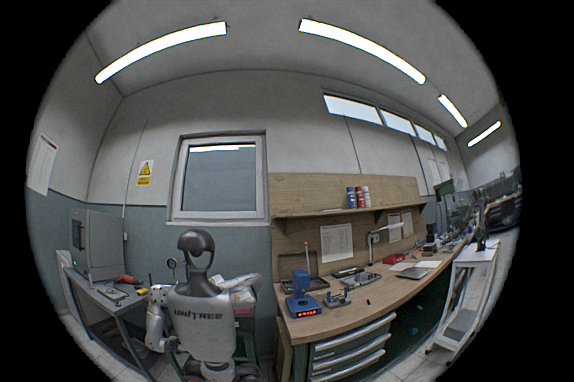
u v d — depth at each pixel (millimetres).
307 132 1440
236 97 1491
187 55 1235
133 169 1159
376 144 1526
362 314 425
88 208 938
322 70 1679
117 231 845
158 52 1006
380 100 1839
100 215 657
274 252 1086
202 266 1029
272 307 993
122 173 1130
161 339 217
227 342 288
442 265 482
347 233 1175
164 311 296
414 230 1251
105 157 1142
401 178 1405
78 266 362
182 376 316
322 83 1724
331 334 375
